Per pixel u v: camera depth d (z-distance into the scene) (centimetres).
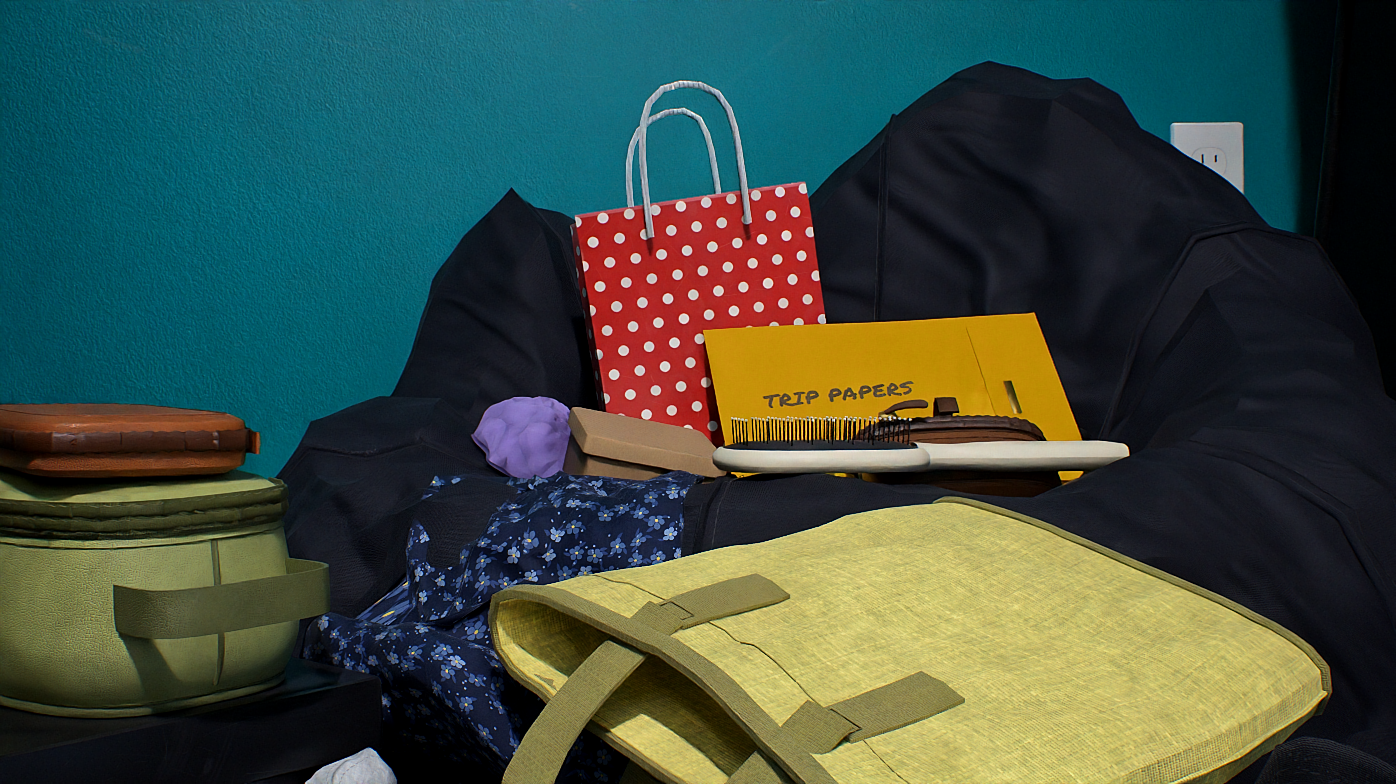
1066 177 120.4
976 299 120.9
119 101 140.3
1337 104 134.1
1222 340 107.0
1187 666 64.0
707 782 63.5
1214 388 100.2
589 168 145.3
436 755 81.4
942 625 68.1
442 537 89.0
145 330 141.5
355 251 143.3
